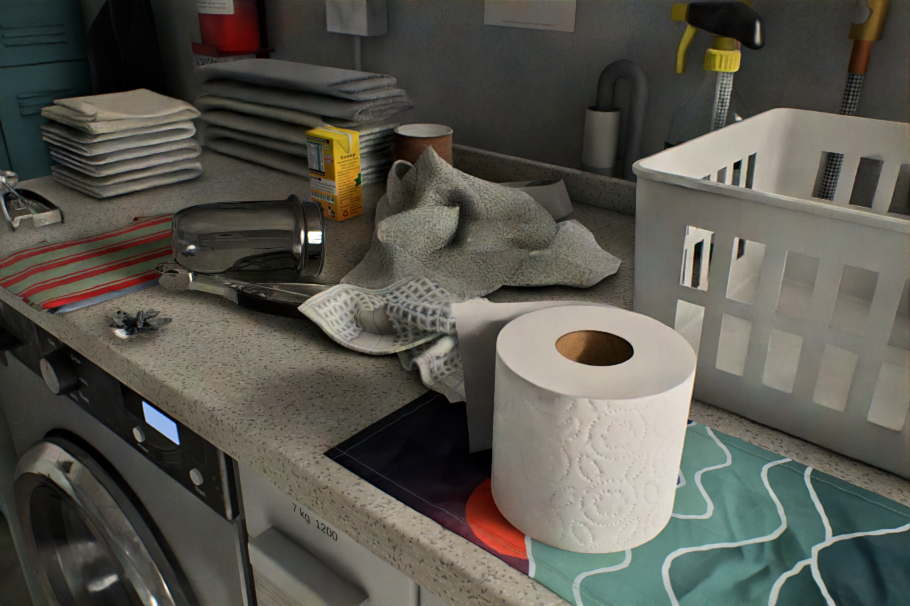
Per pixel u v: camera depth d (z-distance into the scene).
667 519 0.449
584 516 0.417
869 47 0.795
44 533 1.081
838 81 0.865
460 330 0.486
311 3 1.386
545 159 1.160
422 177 0.837
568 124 1.114
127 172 1.022
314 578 0.602
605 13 1.022
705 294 0.537
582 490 0.410
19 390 1.040
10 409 1.101
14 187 1.030
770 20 0.891
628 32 1.009
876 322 0.467
